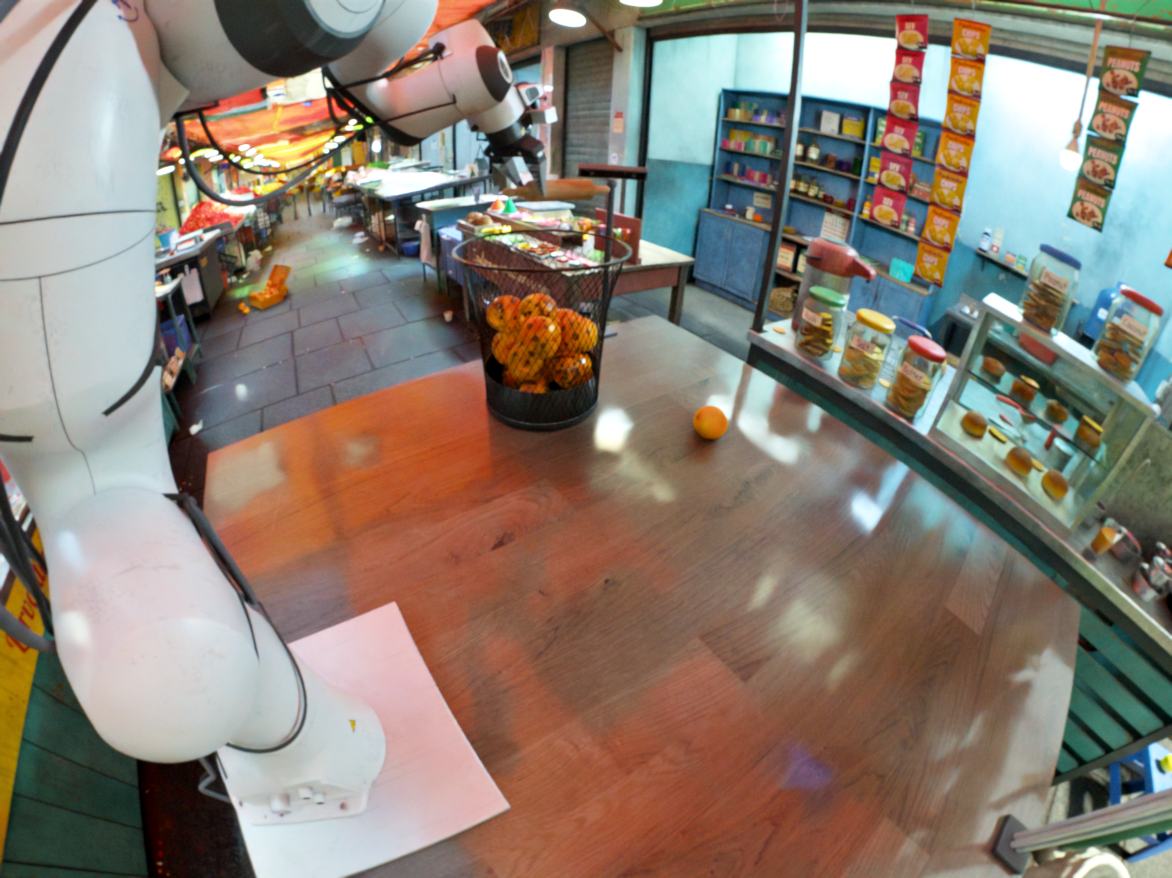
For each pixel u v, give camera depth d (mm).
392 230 5577
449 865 285
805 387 1125
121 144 80
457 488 731
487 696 454
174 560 138
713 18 2010
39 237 62
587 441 845
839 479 777
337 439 819
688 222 3850
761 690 460
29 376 74
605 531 672
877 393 971
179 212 5108
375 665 453
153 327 138
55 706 448
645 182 3351
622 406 944
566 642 521
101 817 392
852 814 309
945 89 1703
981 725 351
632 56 2569
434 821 314
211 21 84
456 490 727
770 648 507
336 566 582
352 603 536
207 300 3496
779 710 435
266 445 791
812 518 696
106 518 127
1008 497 662
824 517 697
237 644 142
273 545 595
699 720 434
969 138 508
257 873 214
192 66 101
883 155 686
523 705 449
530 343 752
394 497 705
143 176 99
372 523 656
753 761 386
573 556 632
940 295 2473
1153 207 854
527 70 5963
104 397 109
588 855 307
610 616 553
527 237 2471
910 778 325
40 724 374
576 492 737
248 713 143
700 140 3368
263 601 511
